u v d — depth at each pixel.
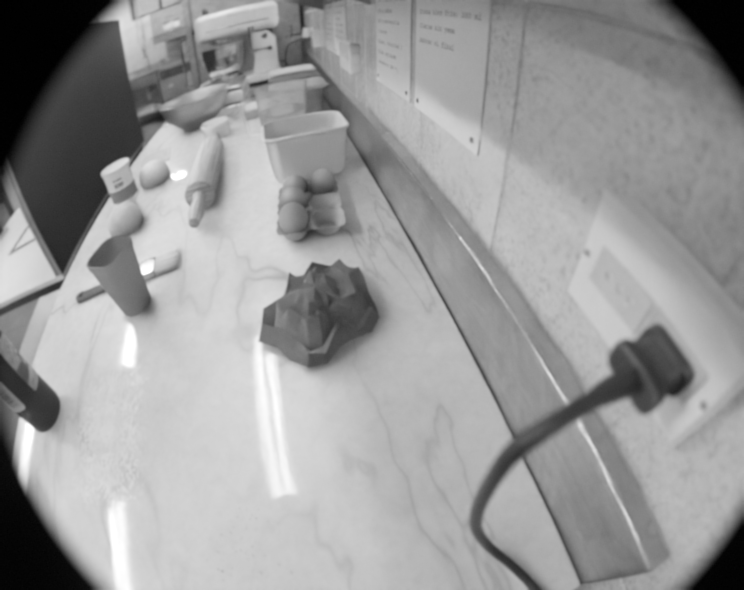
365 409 0.337
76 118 0.804
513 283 0.315
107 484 0.254
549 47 0.179
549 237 0.249
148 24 3.483
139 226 0.563
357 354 0.380
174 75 3.883
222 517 0.255
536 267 0.275
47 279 0.751
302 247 0.504
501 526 0.255
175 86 4.015
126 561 0.204
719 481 0.115
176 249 0.493
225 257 0.493
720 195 0.105
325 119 0.661
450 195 0.403
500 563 0.232
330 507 0.270
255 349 0.383
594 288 0.180
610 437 0.206
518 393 0.296
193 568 0.216
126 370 0.354
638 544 0.151
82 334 0.389
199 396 0.339
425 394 0.348
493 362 0.335
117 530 0.224
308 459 0.300
